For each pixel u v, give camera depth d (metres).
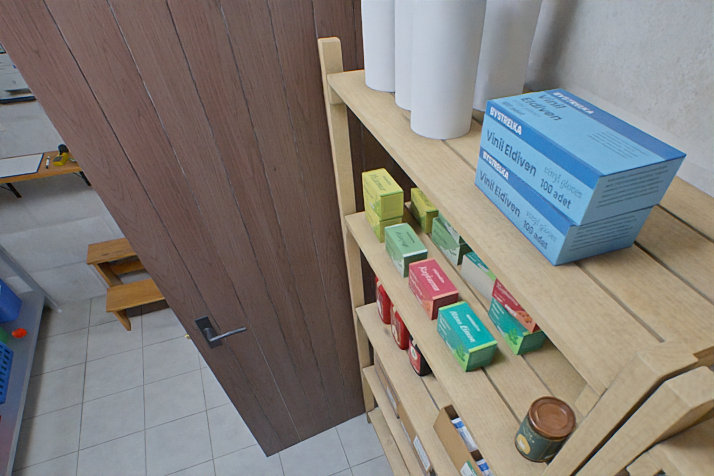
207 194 1.044
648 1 0.608
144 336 2.657
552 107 0.501
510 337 0.873
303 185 1.155
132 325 2.717
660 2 0.594
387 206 1.040
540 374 0.843
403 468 1.962
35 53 0.728
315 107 1.023
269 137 1.020
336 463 2.119
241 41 0.858
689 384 0.310
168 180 0.977
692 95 0.592
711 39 0.550
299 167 1.112
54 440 2.179
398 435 1.625
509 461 0.720
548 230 0.481
